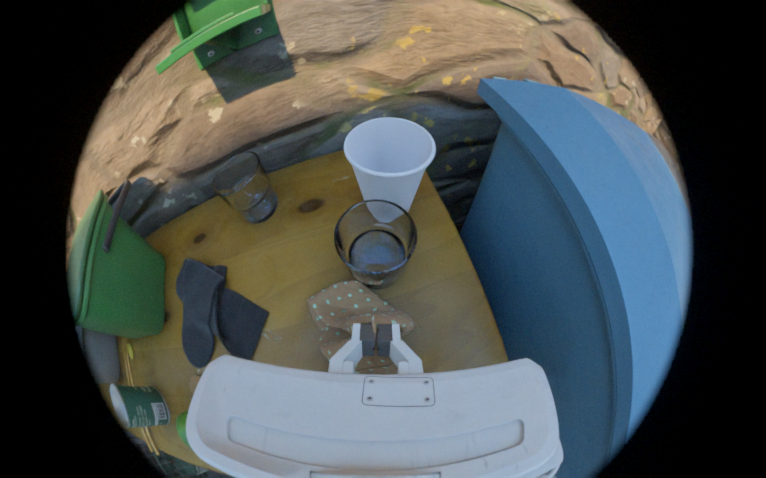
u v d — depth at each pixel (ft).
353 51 0.681
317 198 1.045
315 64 0.690
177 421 0.441
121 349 0.674
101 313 0.331
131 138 0.464
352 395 0.313
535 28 0.531
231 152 0.918
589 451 0.298
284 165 1.150
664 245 0.227
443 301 0.852
